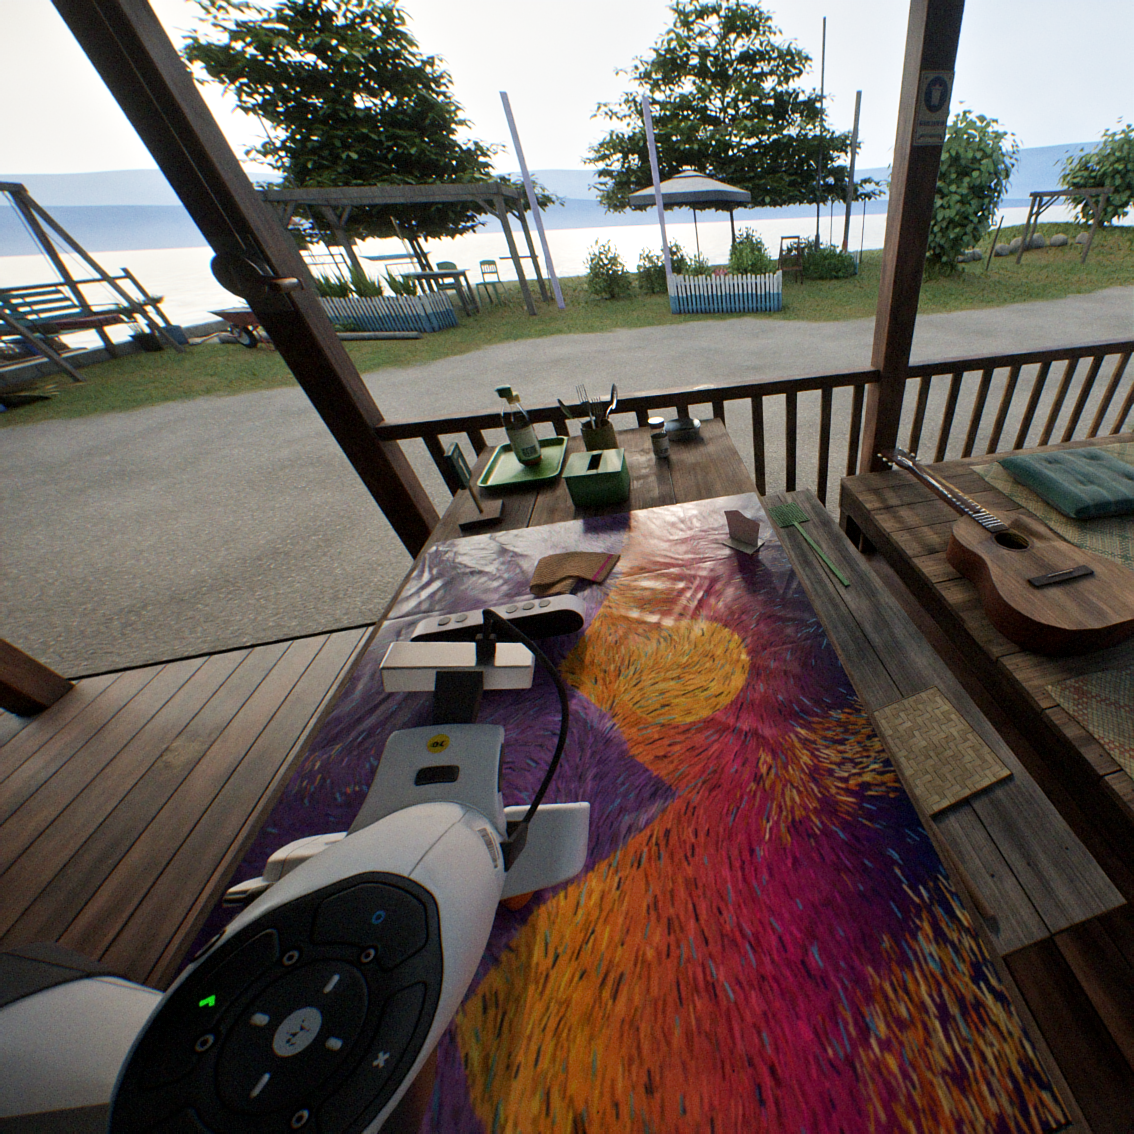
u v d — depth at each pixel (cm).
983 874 66.4
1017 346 494.2
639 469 113.2
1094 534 136.7
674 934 38.7
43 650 173.4
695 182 880.3
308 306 111.5
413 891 15.8
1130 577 107.1
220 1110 11.8
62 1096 13.7
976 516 129.0
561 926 39.5
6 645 144.3
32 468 321.9
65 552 229.6
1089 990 87.3
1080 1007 85.5
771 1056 32.9
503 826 27.6
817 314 706.3
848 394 384.0
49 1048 14.3
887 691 92.6
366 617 181.3
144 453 337.0
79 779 130.4
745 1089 31.7
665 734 54.0
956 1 105.3
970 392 375.8
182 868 110.6
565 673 62.0
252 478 293.4
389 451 133.8
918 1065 32.3
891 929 38.4
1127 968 89.6
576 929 39.3
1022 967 90.3
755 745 52.4
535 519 95.6
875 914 39.3
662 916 39.8
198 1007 12.4
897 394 161.0
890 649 101.4
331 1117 12.5
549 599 66.5
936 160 122.6
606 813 47.0
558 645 66.2
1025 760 124.1
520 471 114.1
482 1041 34.1
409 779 26.6
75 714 148.9
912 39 111.5
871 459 175.0
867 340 546.4
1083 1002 86.0
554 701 58.4
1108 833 80.4
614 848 44.3
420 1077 17.5
